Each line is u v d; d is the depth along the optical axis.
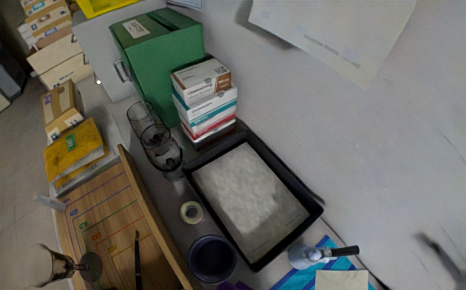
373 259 0.311
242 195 0.421
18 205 1.042
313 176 0.379
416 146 0.165
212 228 0.408
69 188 0.449
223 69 0.395
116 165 0.485
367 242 0.311
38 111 1.716
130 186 0.450
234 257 0.290
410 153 0.176
